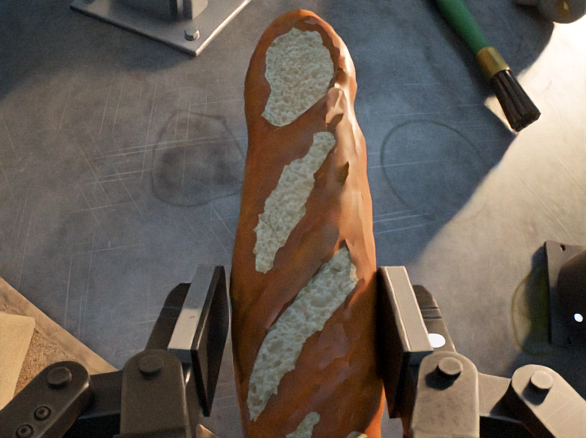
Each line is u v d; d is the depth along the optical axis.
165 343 0.096
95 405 0.077
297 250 0.115
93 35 0.324
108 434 0.078
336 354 0.106
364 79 0.339
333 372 0.103
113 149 0.279
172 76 0.313
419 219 0.288
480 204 0.302
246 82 0.143
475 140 0.329
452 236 0.287
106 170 0.271
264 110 0.134
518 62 0.388
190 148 0.287
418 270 0.272
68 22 0.328
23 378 0.203
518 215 0.303
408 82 0.345
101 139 0.281
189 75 0.316
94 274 0.241
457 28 0.374
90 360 0.214
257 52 0.143
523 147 0.335
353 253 0.116
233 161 0.287
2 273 0.230
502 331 0.261
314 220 0.117
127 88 0.303
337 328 0.108
